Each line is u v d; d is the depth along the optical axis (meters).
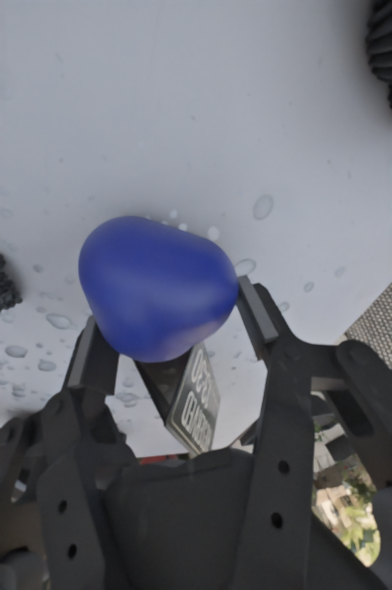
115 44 0.052
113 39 0.051
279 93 0.066
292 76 0.063
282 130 0.073
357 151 0.082
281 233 0.101
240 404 0.223
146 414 0.195
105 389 0.078
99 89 0.057
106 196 0.076
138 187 0.076
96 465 0.050
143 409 0.188
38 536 0.053
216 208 0.087
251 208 0.090
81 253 0.060
